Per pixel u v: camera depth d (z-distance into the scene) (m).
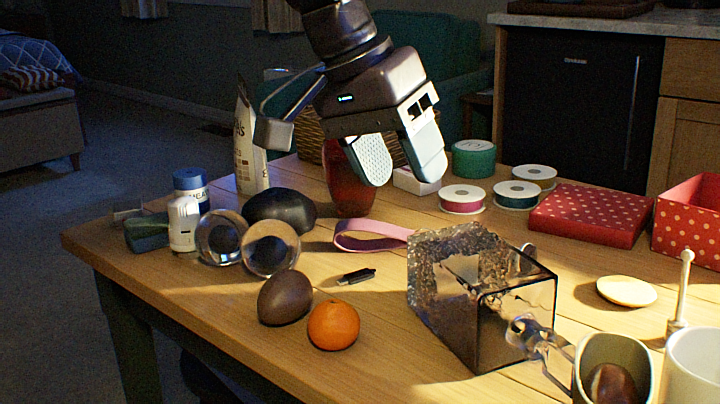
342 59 0.541
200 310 0.825
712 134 1.827
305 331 0.772
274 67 3.976
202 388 1.163
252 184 1.173
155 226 0.991
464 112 2.632
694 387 0.526
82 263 2.637
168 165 3.734
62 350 2.079
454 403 0.645
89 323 2.220
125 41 5.126
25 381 1.939
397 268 0.906
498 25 2.200
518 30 2.237
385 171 0.628
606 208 0.995
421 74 0.551
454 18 2.763
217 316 0.810
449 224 1.033
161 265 0.943
